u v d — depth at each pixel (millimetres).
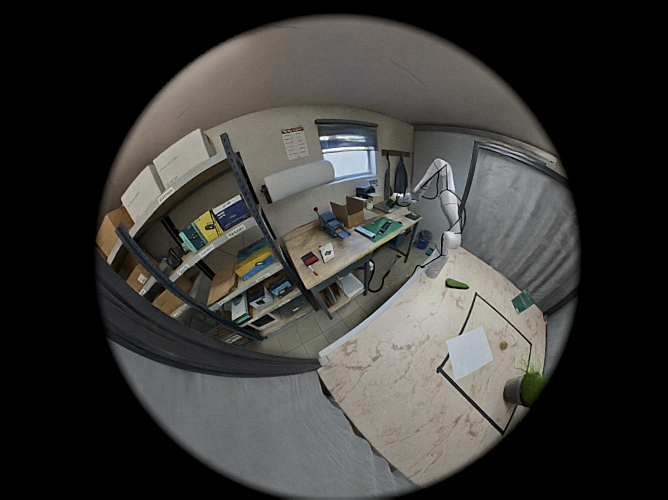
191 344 60
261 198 925
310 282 844
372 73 226
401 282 1665
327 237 1215
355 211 1357
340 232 1109
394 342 461
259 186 854
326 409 245
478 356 257
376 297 1579
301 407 185
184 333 55
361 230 1165
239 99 231
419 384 293
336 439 119
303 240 1251
